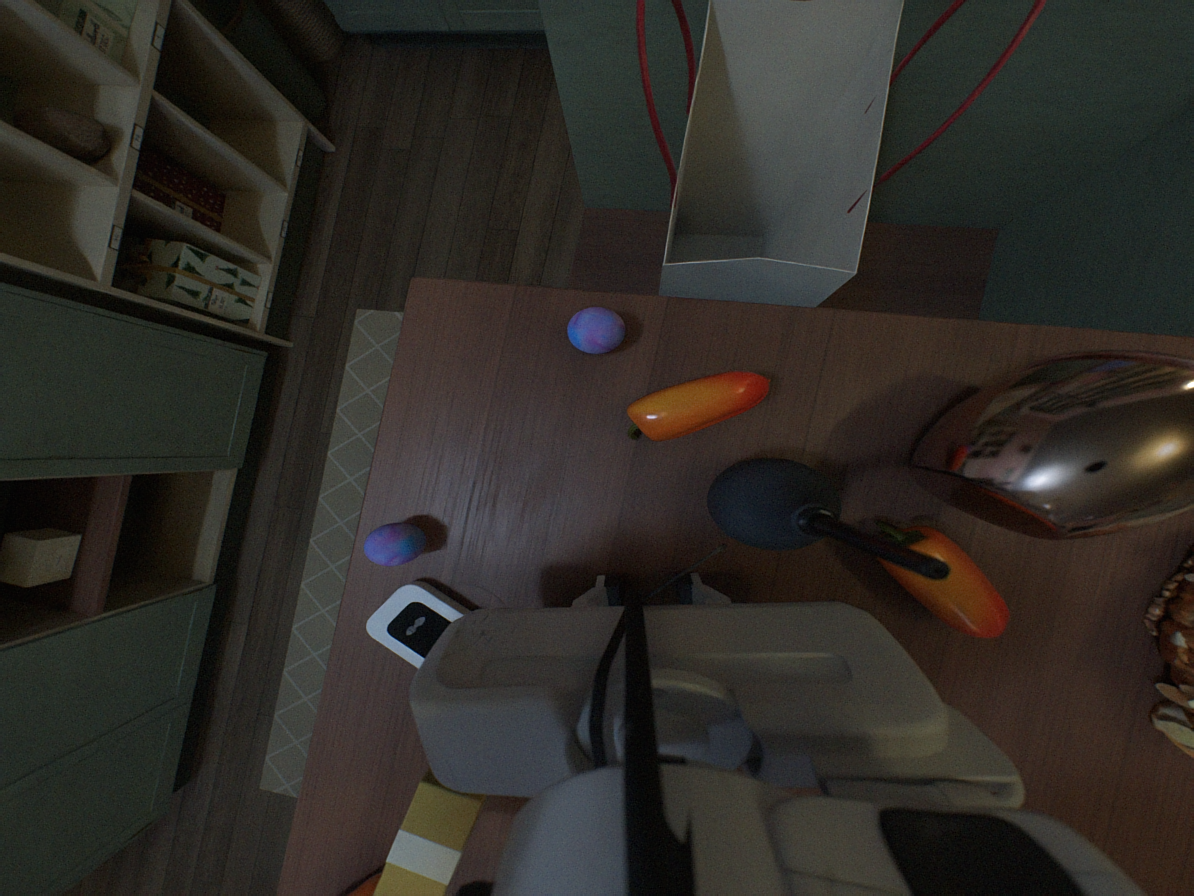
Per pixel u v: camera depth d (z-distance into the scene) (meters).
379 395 1.260
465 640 0.174
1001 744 0.223
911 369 0.232
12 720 0.844
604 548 0.251
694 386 0.208
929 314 0.527
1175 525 0.215
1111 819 0.216
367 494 0.271
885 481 0.233
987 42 0.307
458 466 0.263
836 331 0.237
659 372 0.249
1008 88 0.339
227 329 1.119
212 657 1.299
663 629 0.171
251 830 1.287
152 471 0.986
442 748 0.132
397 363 0.270
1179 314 0.316
